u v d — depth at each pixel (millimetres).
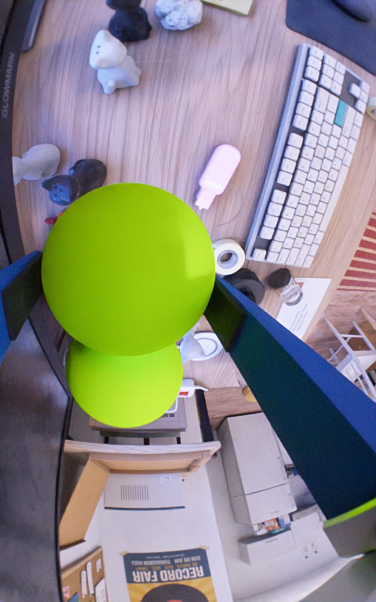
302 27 128
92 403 82
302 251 340
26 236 281
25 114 172
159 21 127
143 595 378
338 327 1820
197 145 249
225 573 544
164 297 55
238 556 1416
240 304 69
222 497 2147
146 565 554
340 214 333
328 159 249
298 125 213
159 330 60
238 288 358
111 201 52
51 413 146
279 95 208
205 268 65
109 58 104
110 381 82
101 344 59
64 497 448
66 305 52
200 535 756
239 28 140
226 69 183
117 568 503
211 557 637
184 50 162
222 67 181
